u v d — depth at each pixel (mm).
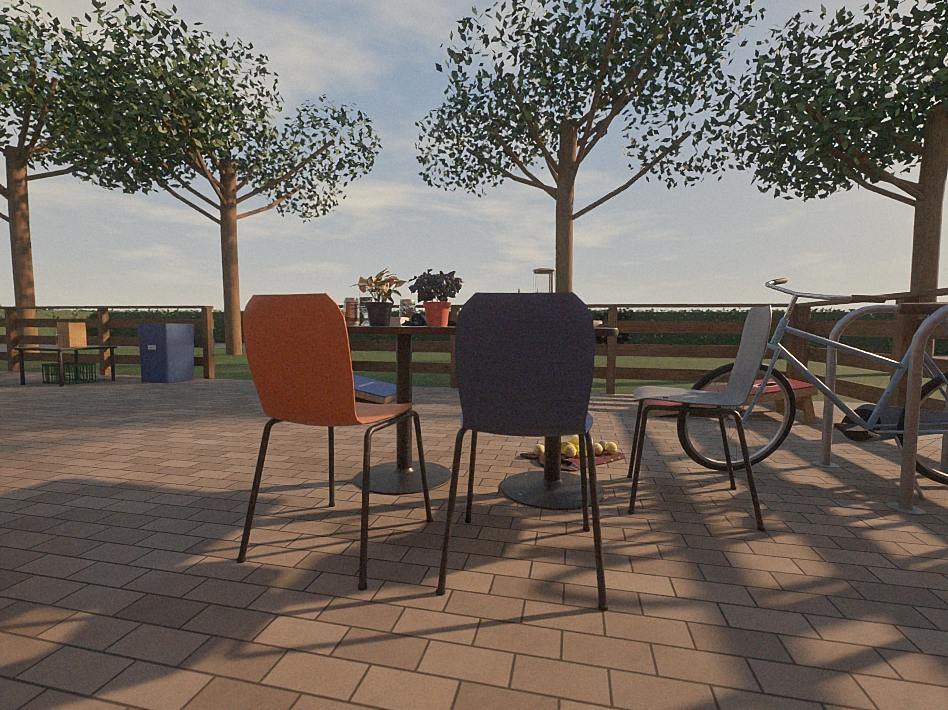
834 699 887
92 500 1861
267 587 1254
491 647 1026
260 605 1173
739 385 1857
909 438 1793
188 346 5835
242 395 4642
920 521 1712
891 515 1765
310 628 1086
